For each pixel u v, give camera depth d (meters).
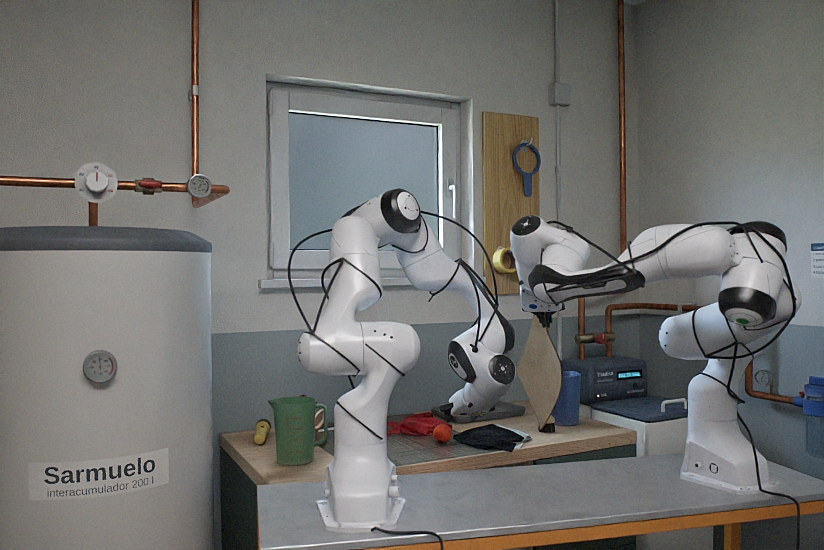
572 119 2.836
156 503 1.528
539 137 2.762
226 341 2.214
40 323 1.426
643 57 2.962
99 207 2.046
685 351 1.591
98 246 1.451
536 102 2.755
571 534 1.358
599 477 1.633
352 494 1.335
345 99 2.462
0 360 1.439
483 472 1.685
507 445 1.999
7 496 1.437
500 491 1.539
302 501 1.481
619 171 2.950
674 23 2.806
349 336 1.404
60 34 1.996
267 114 2.358
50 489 1.429
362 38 2.421
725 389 1.587
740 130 2.537
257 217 2.258
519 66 2.719
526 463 2.037
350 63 2.402
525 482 1.602
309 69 2.335
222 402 2.208
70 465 1.436
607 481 1.601
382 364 1.411
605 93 2.916
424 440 2.090
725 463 1.539
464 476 1.654
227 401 2.215
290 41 2.306
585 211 2.867
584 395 2.587
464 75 2.606
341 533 1.299
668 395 2.857
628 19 2.975
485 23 2.648
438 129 2.658
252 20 2.248
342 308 1.425
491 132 2.639
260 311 2.263
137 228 1.545
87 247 1.442
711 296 2.662
